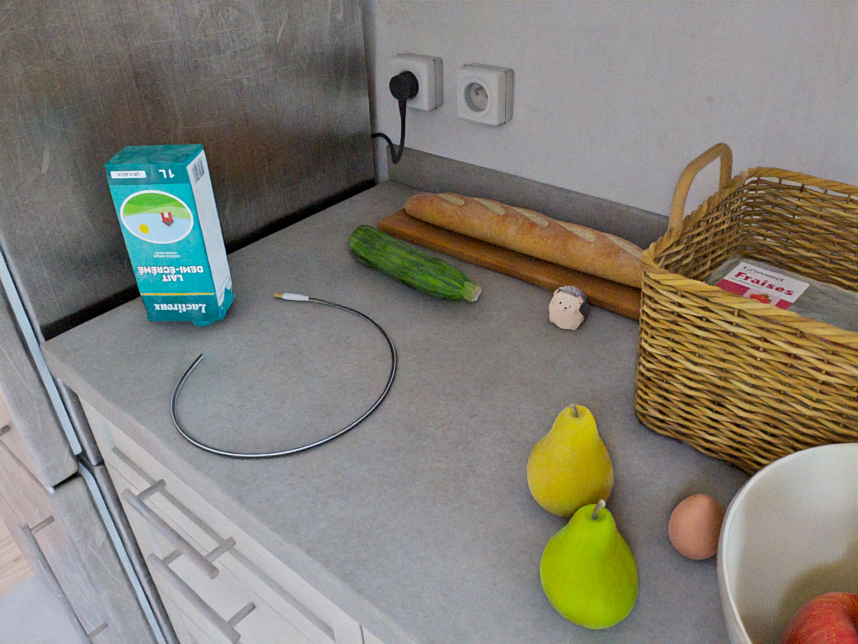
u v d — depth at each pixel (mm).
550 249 868
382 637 514
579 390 700
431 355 758
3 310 774
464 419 670
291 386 721
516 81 956
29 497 1034
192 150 731
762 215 744
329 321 821
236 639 732
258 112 953
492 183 1037
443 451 634
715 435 631
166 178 709
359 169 1144
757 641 424
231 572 769
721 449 598
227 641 928
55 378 856
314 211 1098
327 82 1030
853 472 471
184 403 703
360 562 535
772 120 763
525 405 684
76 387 771
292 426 669
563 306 775
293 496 594
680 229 608
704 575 513
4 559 1635
